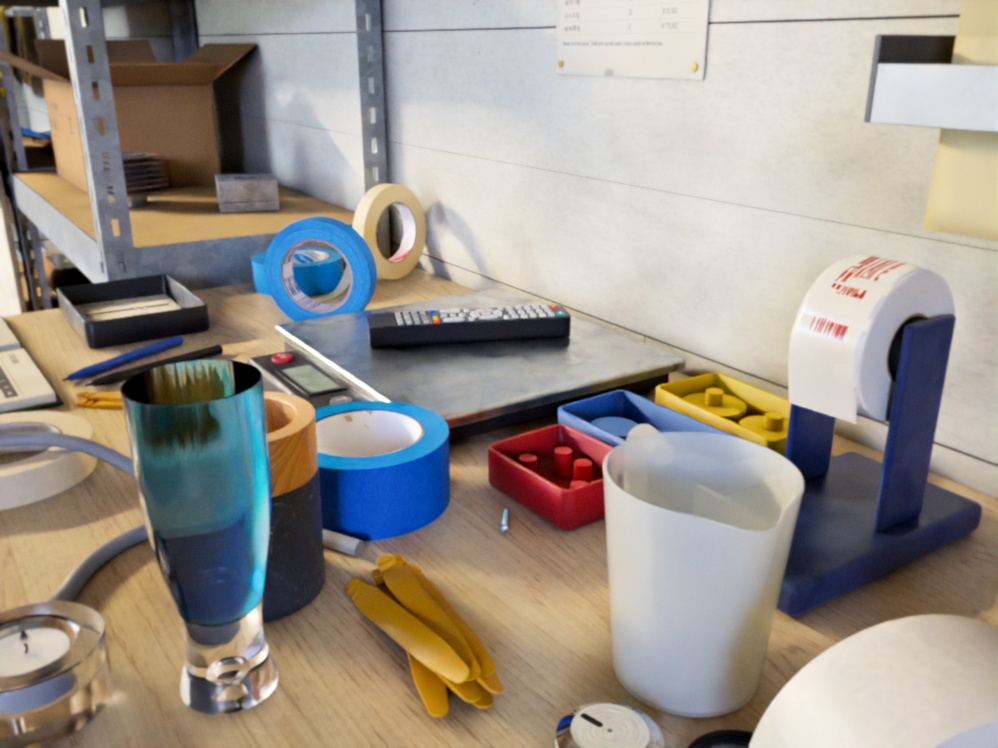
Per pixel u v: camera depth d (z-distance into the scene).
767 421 0.687
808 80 0.695
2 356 0.874
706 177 0.800
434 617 0.466
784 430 0.689
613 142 0.893
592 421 0.701
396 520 0.572
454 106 1.124
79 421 0.690
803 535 0.535
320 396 0.735
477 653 0.439
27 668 0.410
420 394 0.717
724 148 0.777
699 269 0.828
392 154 1.285
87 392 0.801
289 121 1.581
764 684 0.444
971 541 0.573
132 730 0.413
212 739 0.408
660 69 0.818
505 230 1.081
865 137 0.664
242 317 1.041
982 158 0.421
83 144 1.093
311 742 0.406
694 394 0.760
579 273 0.977
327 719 0.420
